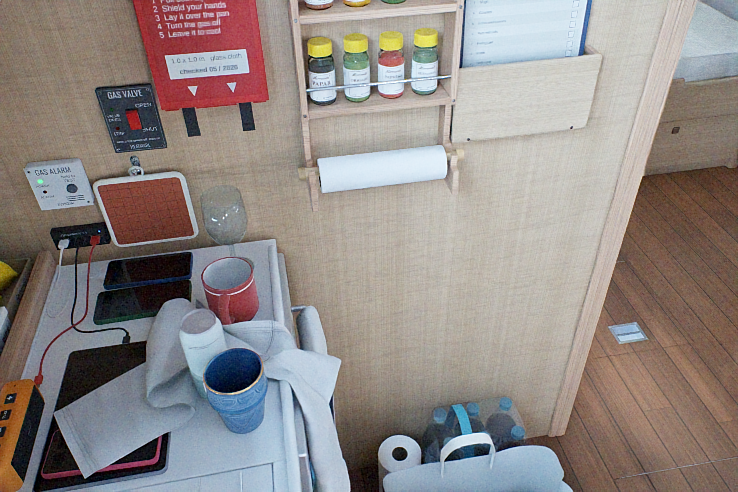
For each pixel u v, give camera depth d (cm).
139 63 99.0
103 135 105.2
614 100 120.0
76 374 96.2
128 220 113.8
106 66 98.3
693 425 193.4
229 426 87.2
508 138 120.8
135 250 120.8
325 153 115.3
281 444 86.9
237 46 95.4
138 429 86.8
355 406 164.7
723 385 204.9
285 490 81.7
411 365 158.5
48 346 101.3
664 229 268.3
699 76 268.0
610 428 192.8
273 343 98.9
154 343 97.1
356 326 145.7
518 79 107.6
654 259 253.3
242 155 112.3
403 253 134.3
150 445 85.2
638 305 233.4
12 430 82.6
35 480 82.8
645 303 234.1
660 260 252.8
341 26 101.2
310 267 131.8
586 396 202.0
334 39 102.3
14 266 113.3
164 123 105.9
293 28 93.4
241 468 84.5
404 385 163.1
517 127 113.7
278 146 112.5
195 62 95.7
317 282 134.8
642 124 123.3
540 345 163.2
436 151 109.9
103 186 108.7
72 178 106.6
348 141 114.6
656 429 192.4
